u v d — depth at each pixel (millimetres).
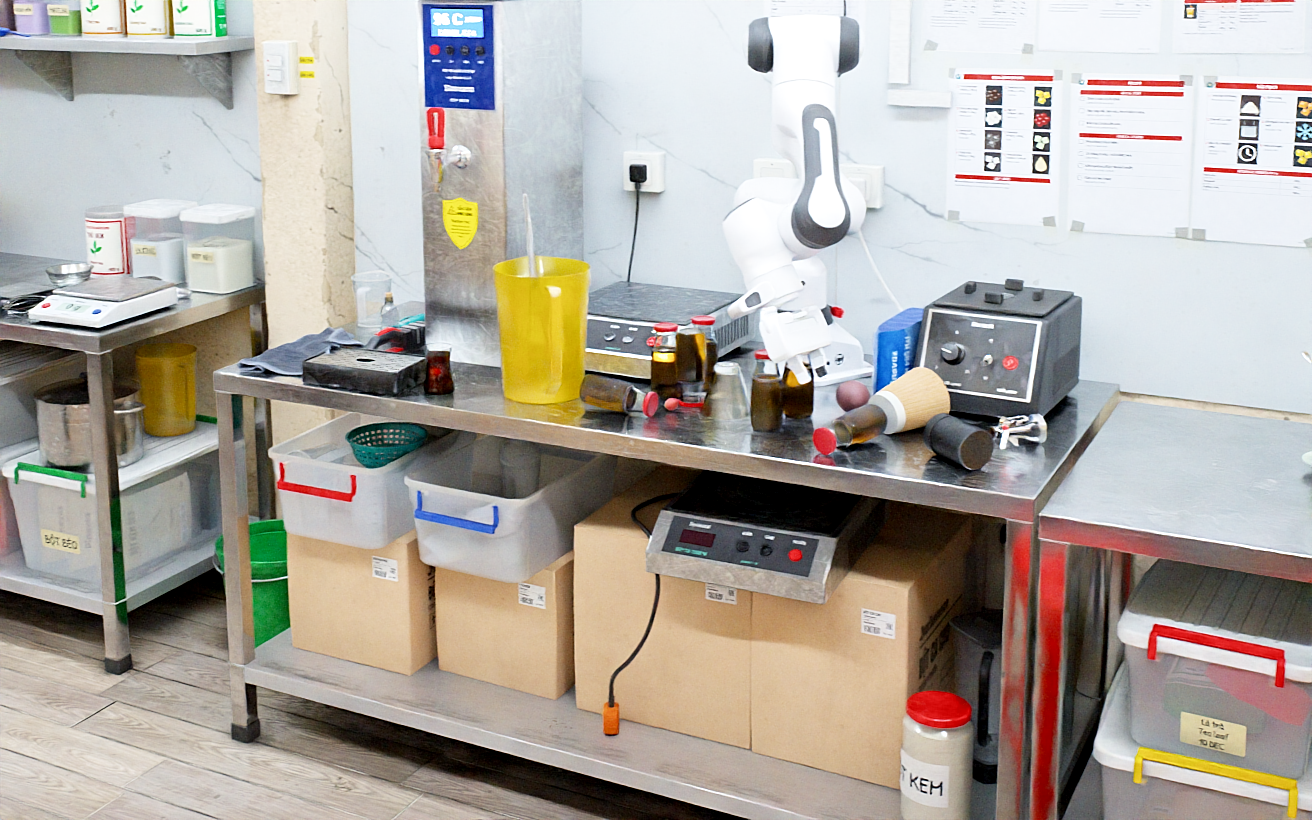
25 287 3911
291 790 3176
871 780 2846
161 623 3958
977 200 3163
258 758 3301
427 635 3324
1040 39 3056
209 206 4033
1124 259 3045
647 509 3155
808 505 2885
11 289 3891
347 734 3395
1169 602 2512
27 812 3110
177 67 4119
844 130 3275
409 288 3871
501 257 3198
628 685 3069
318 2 3737
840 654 2835
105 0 3975
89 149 4315
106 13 3980
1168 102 2961
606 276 3600
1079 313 2974
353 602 3320
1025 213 3121
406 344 3363
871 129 3247
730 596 2933
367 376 3073
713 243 3459
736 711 2967
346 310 3921
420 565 3282
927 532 3015
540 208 3298
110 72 4235
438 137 3111
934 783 2666
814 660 2863
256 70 3995
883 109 3229
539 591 3144
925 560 2882
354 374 3085
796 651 2878
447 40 3177
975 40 3116
